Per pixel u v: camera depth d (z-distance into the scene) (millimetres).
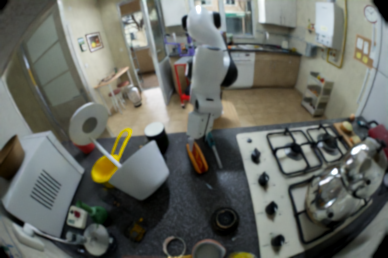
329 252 129
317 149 433
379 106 304
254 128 603
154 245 295
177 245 294
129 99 3178
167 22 2078
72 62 845
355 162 132
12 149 182
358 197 108
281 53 2106
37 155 276
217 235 304
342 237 148
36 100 1008
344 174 156
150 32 1730
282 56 2144
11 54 91
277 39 2361
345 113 1202
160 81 2330
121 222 351
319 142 421
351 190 119
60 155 387
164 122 2244
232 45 2479
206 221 342
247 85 2646
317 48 1502
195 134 419
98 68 2318
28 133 494
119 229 331
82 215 339
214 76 344
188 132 435
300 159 422
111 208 390
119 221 353
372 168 87
